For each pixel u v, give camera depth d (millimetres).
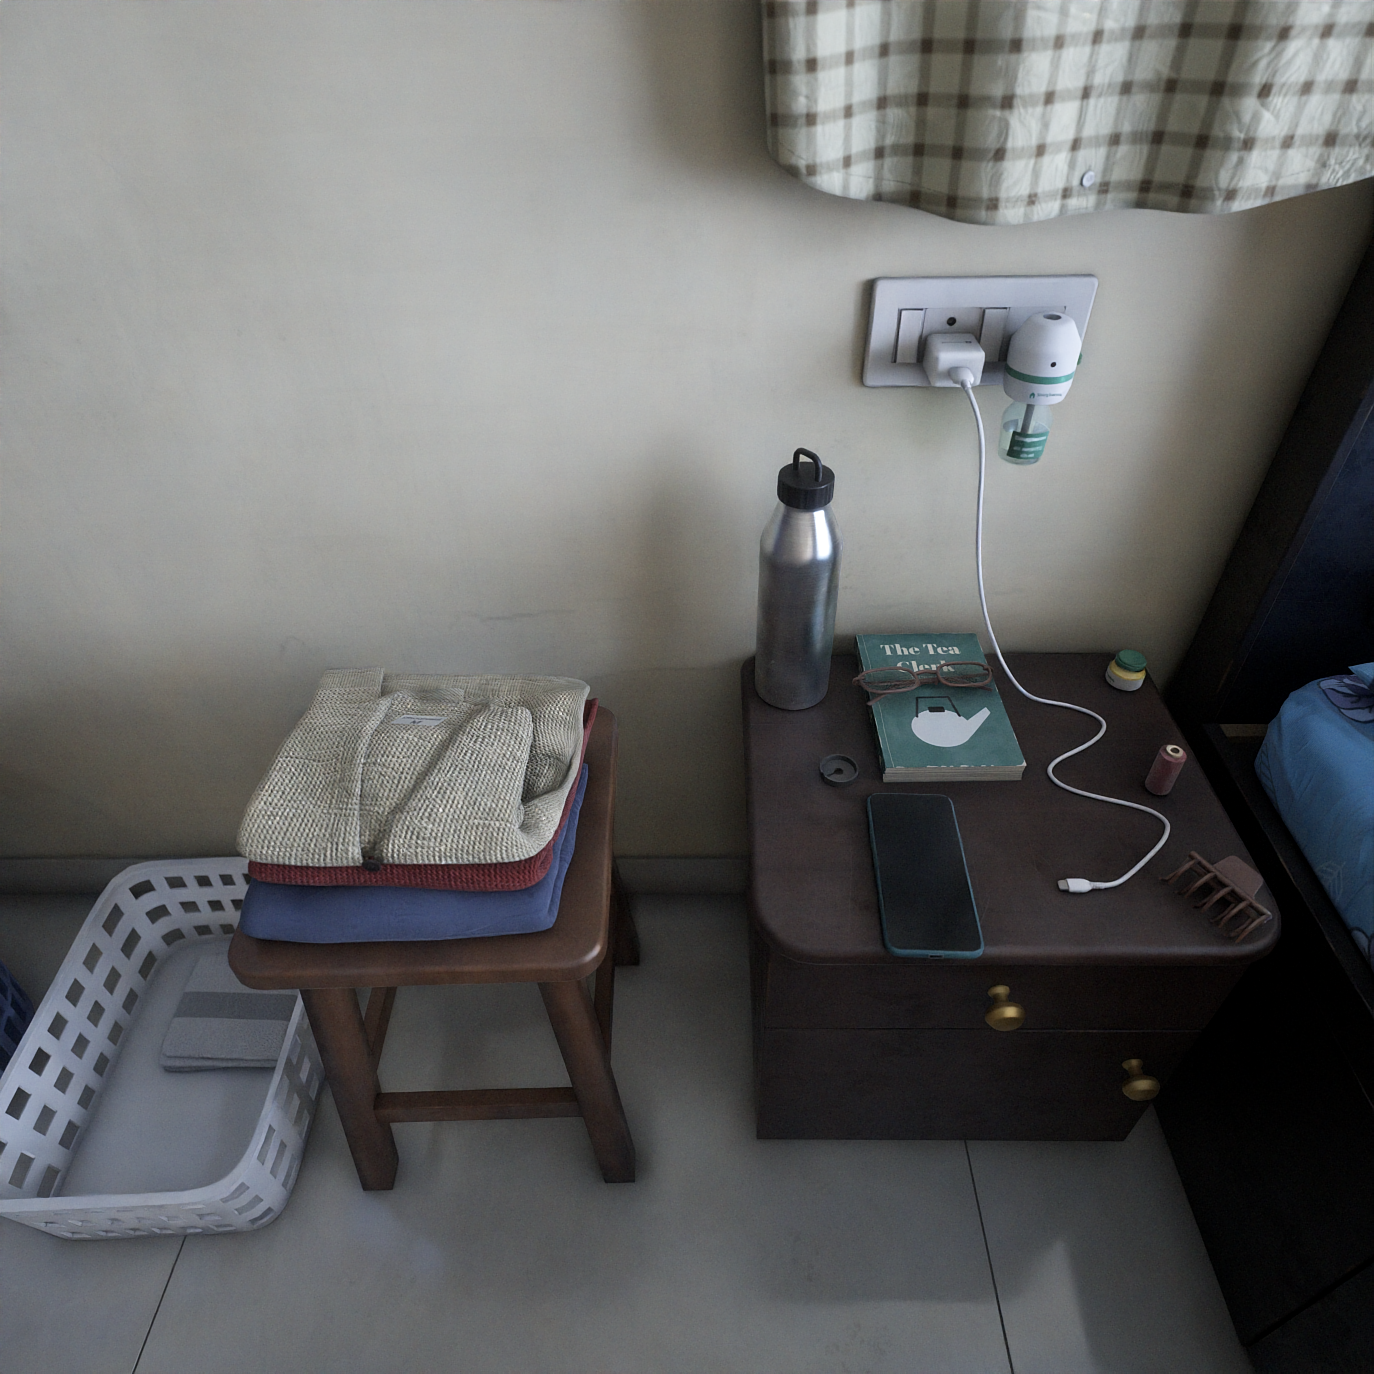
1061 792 809
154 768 1124
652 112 656
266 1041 1097
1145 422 807
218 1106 1058
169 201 699
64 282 740
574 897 746
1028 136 600
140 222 709
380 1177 972
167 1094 1069
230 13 620
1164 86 601
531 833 680
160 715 1064
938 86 603
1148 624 956
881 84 608
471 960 704
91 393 802
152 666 1013
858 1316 895
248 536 899
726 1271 926
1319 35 562
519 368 782
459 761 709
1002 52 571
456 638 981
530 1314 901
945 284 724
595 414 809
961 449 827
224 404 808
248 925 699
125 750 1104
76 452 841
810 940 701
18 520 890
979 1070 861
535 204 697
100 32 628
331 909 695
